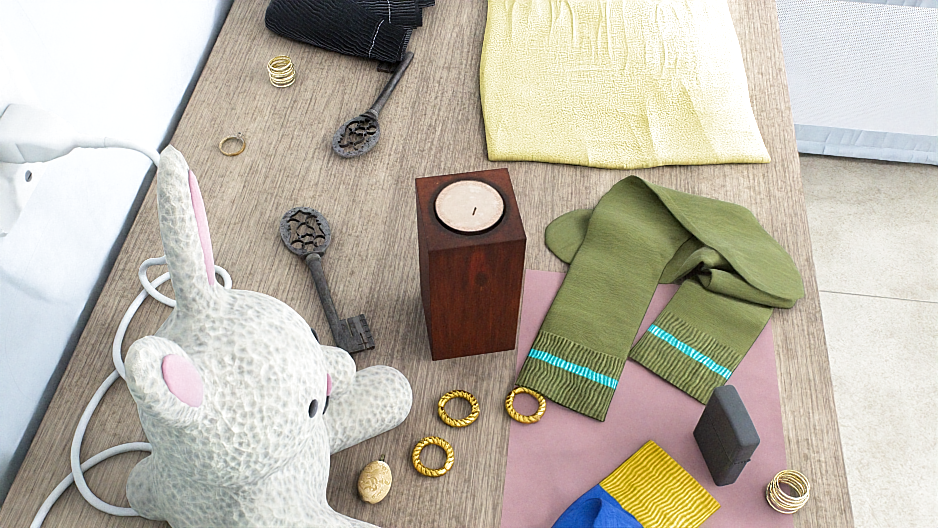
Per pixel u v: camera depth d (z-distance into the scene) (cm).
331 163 67.0
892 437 137.0
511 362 56.7
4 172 43.0
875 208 165.7
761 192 66.1
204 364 36.0
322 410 40.0
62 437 52.9
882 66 151.5
